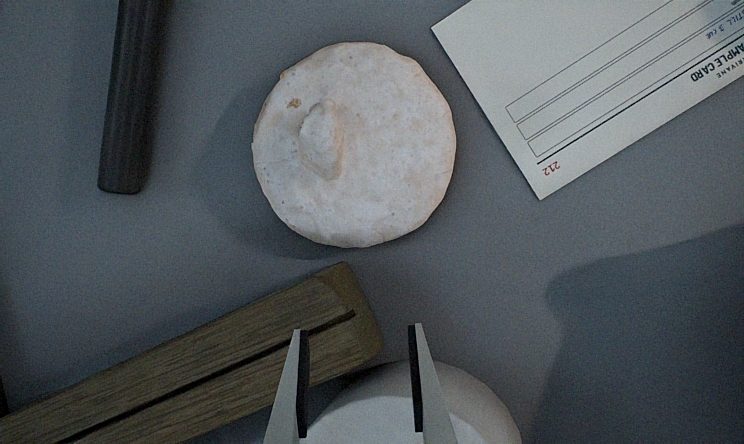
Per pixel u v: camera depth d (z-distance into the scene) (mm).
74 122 416
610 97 379
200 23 404
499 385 397
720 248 378
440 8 387
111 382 385
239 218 408
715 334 381
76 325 424
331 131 365
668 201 380
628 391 388
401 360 401
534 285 391
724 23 369
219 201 409
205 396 379
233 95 404
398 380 366
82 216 419
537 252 389
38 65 417
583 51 379
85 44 412
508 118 386
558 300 390
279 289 408
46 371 428
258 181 405
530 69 383
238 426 416
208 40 404
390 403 345
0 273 428
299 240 405
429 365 274
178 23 405
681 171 378
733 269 378
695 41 372
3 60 419
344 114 376
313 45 397
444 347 399
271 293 405
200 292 414
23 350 429
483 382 398
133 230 416
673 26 373
